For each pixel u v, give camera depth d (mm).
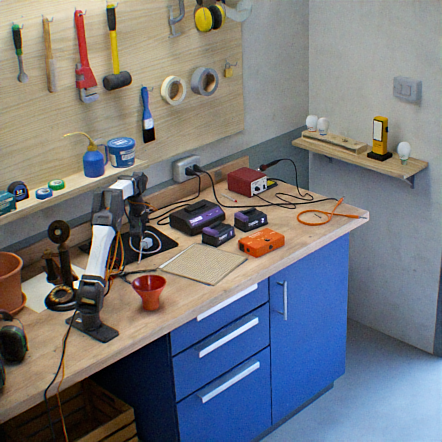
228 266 3043
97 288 2624
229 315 3049
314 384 3626
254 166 3931
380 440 3508
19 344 2467
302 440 3517
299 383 3532
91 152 3044
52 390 2409
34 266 3056
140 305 2811
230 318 3058
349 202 4144
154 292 2727
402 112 3756
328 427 3594
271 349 3308
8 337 2478
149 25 3184
